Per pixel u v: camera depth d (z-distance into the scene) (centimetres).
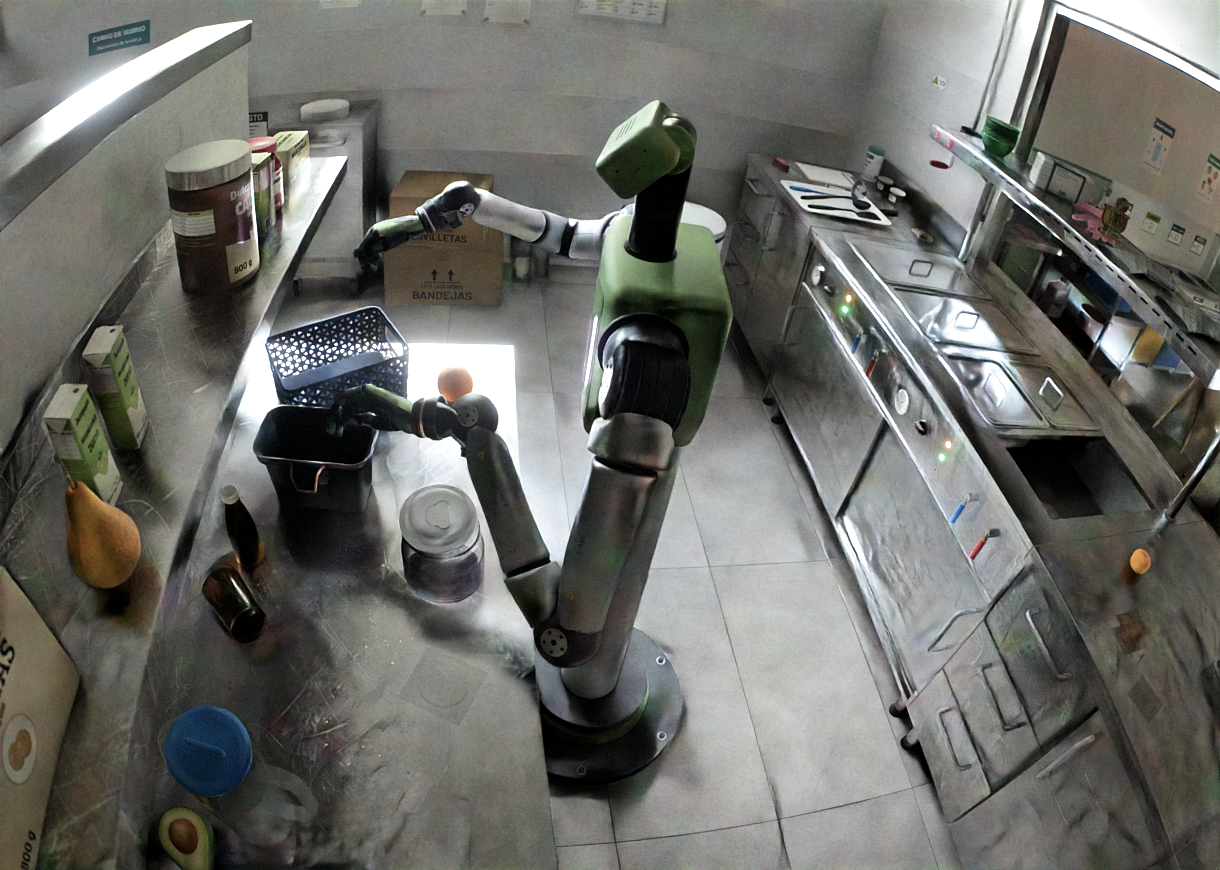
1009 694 139.6
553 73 303.8
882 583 206.3
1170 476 167.7
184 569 52.7
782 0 289.8
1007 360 196.4
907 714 197.2
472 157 326.2
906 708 194.3
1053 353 209.7
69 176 56.2
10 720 28.6
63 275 58.9
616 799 167.6
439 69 292.4
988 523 155.9
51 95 237.2
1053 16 187.1
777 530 250.7
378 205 333.7
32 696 31.9
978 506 160.2
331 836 74.0
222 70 97.8
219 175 70.6
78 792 32.5
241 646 91.9
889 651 195.5
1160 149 356.9
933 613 178.7
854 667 209.4
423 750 86.8
